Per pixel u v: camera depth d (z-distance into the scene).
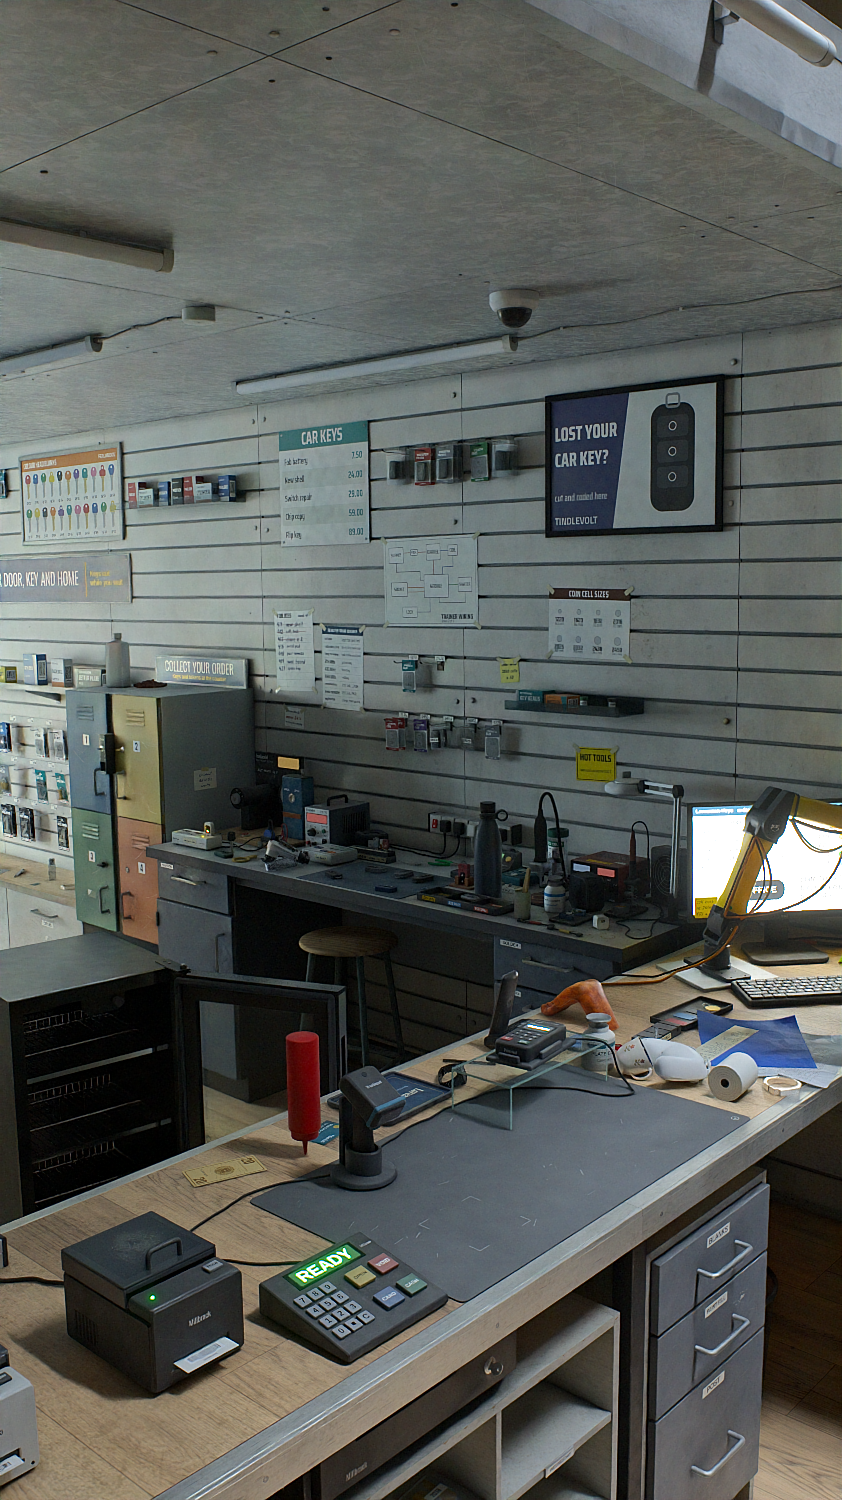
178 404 4.779
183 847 4.552
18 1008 2.959
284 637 4.856
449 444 4.220
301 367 3.994
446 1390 1.700
